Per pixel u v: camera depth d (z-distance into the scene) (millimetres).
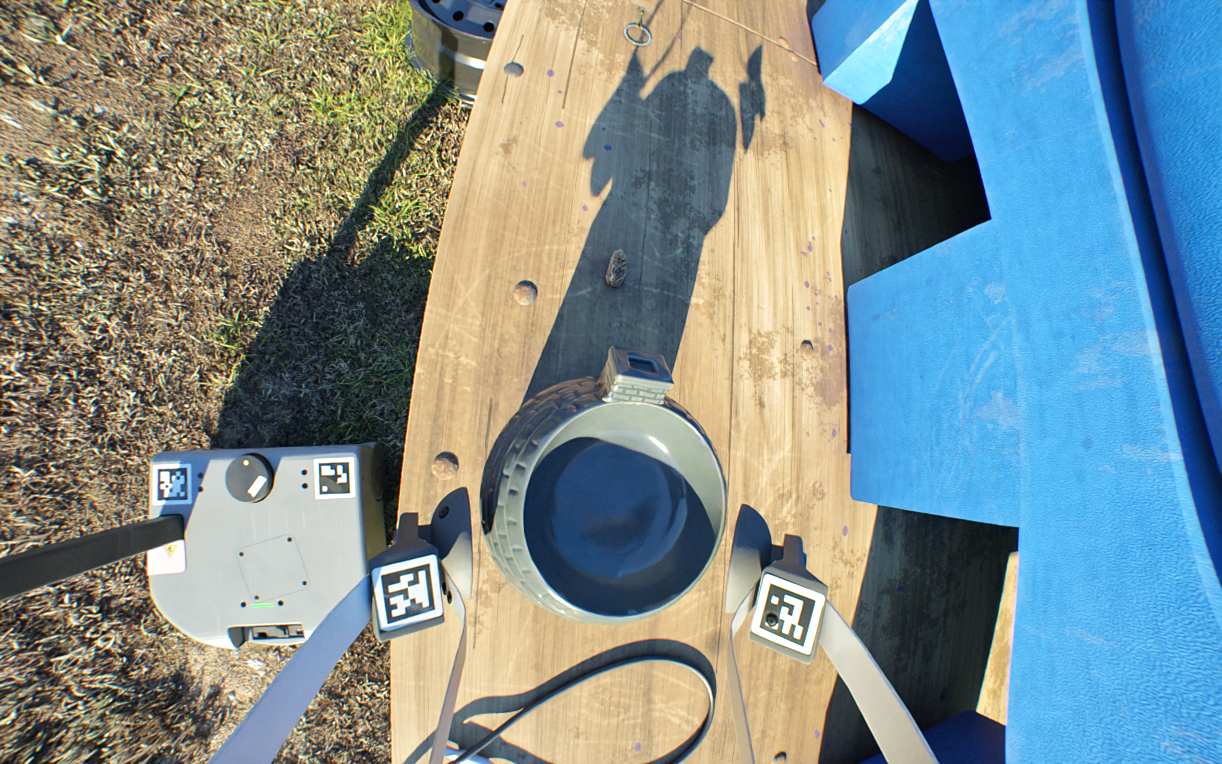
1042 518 173
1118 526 142
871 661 75
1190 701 125
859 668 80
